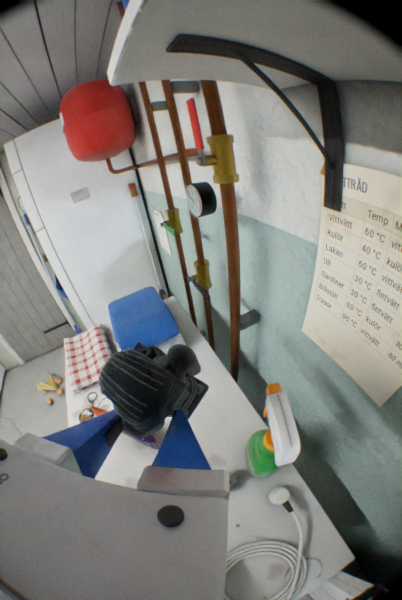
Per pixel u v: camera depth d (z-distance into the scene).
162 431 0.418
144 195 0.993
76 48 0.229
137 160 0.827
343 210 0.166
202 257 0.478
